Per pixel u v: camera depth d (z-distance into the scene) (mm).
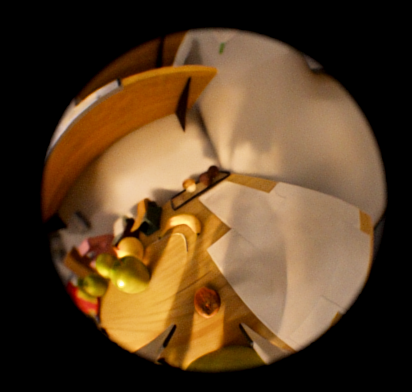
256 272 108
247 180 357
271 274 96
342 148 78
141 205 314
